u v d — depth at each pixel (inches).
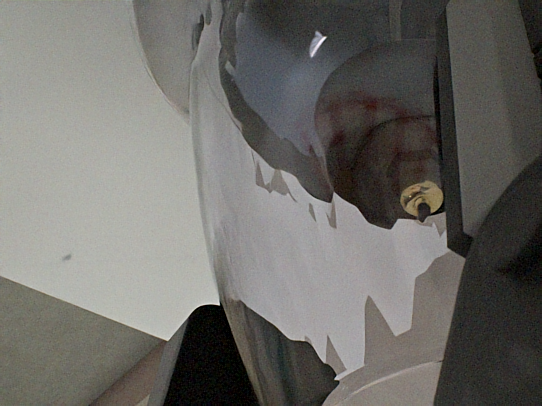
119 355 61.13
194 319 4.23
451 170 2.33
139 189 8.47
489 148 2.19
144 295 9.68
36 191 8.43
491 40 2.55
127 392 61.21
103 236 8.94
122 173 8.30
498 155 2.12
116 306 9.81
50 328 58.52
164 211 8.71
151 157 8.17
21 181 8.32
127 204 8.61
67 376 62.89
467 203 2.14
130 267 9.32
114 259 9.21
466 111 2.44
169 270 9.38
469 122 2.38
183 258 9.24
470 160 2.25
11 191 8.42
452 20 2.97
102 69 7.40
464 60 2.66
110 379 63.36
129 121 7.84
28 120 7.77
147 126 7.89
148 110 7.75
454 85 2.63
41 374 62.60
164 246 9.09
